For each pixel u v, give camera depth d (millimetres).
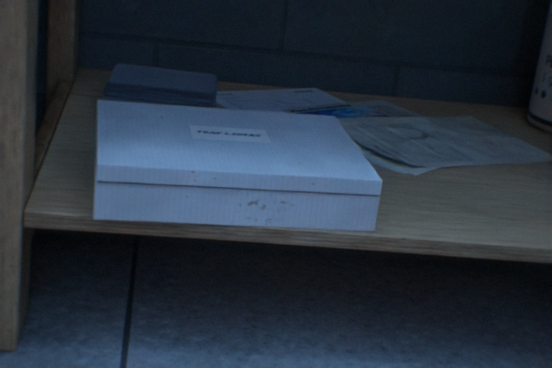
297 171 1083
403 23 1708
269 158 1113
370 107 1608
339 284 1360
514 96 1771
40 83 1683
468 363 1197
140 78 1446
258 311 1258
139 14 1660
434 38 1722
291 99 1598
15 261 1068
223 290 1302
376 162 1344
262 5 1674
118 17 1659
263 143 1162
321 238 1096
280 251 1441
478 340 1256
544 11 1725
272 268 1383
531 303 1377
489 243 1119
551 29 1561
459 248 1116
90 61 1678
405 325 1269
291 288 1331
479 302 1359
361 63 1724
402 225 1139
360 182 1086
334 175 1085
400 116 1578
